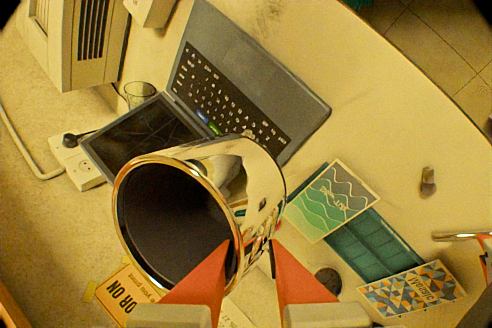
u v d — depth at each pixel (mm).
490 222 329
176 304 83
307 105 406
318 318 74
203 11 436
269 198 166
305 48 385
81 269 500
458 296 388
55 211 538
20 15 569
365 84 359
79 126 696
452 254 384
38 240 487
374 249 463
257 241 145
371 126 380
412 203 392
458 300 407
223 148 162
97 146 496
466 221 351
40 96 685
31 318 400
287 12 375
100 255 535
